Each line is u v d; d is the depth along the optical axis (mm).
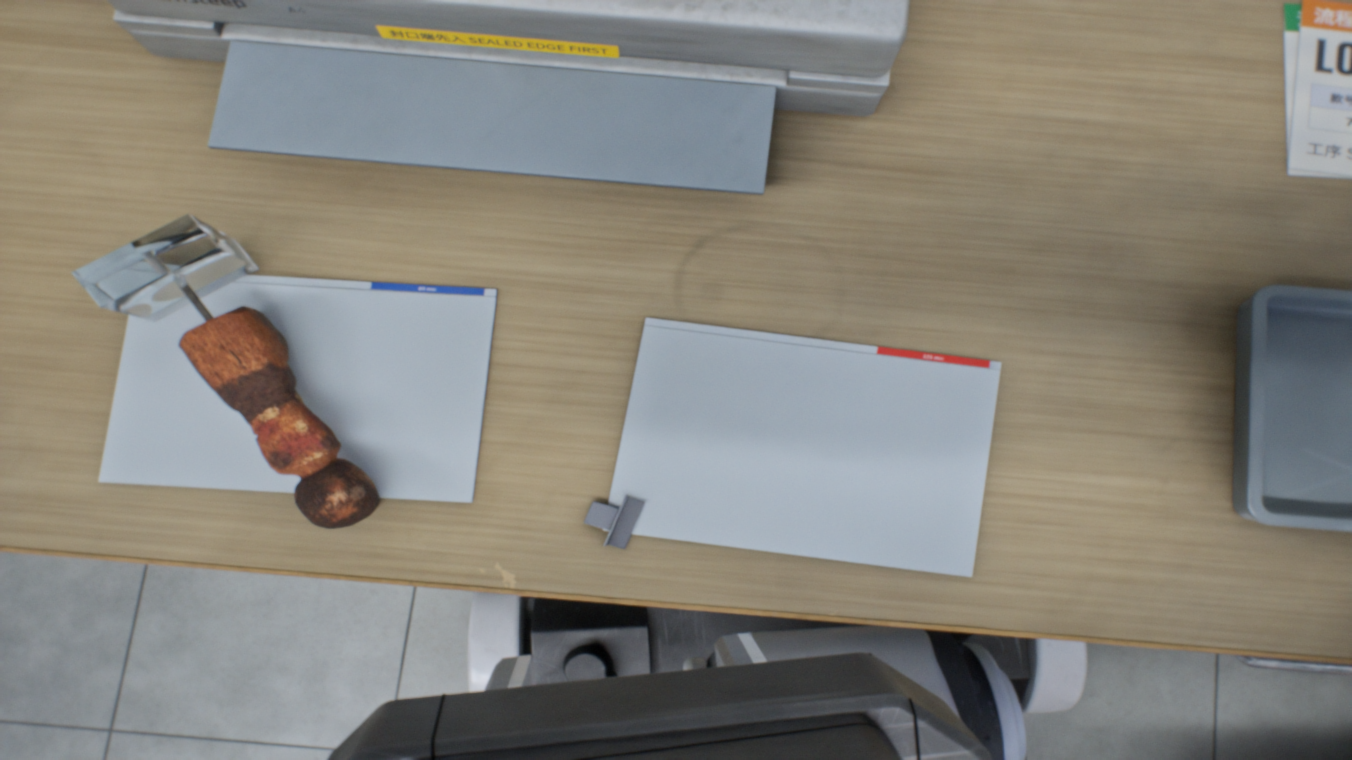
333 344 466
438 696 195
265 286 470
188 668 1170
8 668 1167
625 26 423
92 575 1187
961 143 490
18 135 484
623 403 465
